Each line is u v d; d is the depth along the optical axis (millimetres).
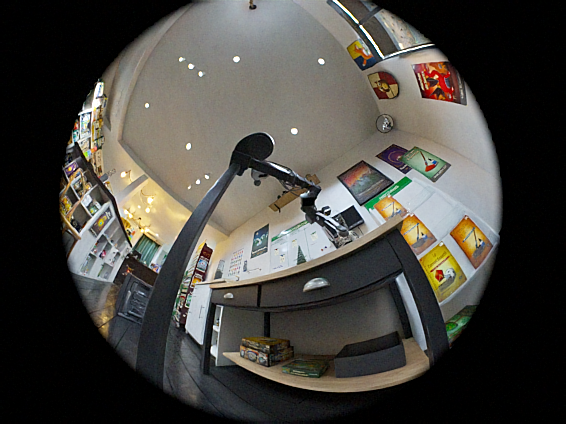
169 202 2257
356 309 572
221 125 1537
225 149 1806
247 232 2502
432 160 605
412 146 880
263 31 545
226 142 1730
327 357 355
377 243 290
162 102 1004
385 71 558
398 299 378
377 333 343
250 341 493
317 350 478
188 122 1394
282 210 2113
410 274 165
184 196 2372
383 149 1257
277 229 1870
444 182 449
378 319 414
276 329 802
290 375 211
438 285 178
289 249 1431
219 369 274
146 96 772
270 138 455
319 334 583
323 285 312
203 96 1169
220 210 2682
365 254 299
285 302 364
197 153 1784
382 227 286
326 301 297
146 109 947
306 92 1271
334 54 784
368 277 250
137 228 2842
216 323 778
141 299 503
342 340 451
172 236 3399
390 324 330
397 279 503
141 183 1561
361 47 455
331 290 299
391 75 521
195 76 901
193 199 2442
